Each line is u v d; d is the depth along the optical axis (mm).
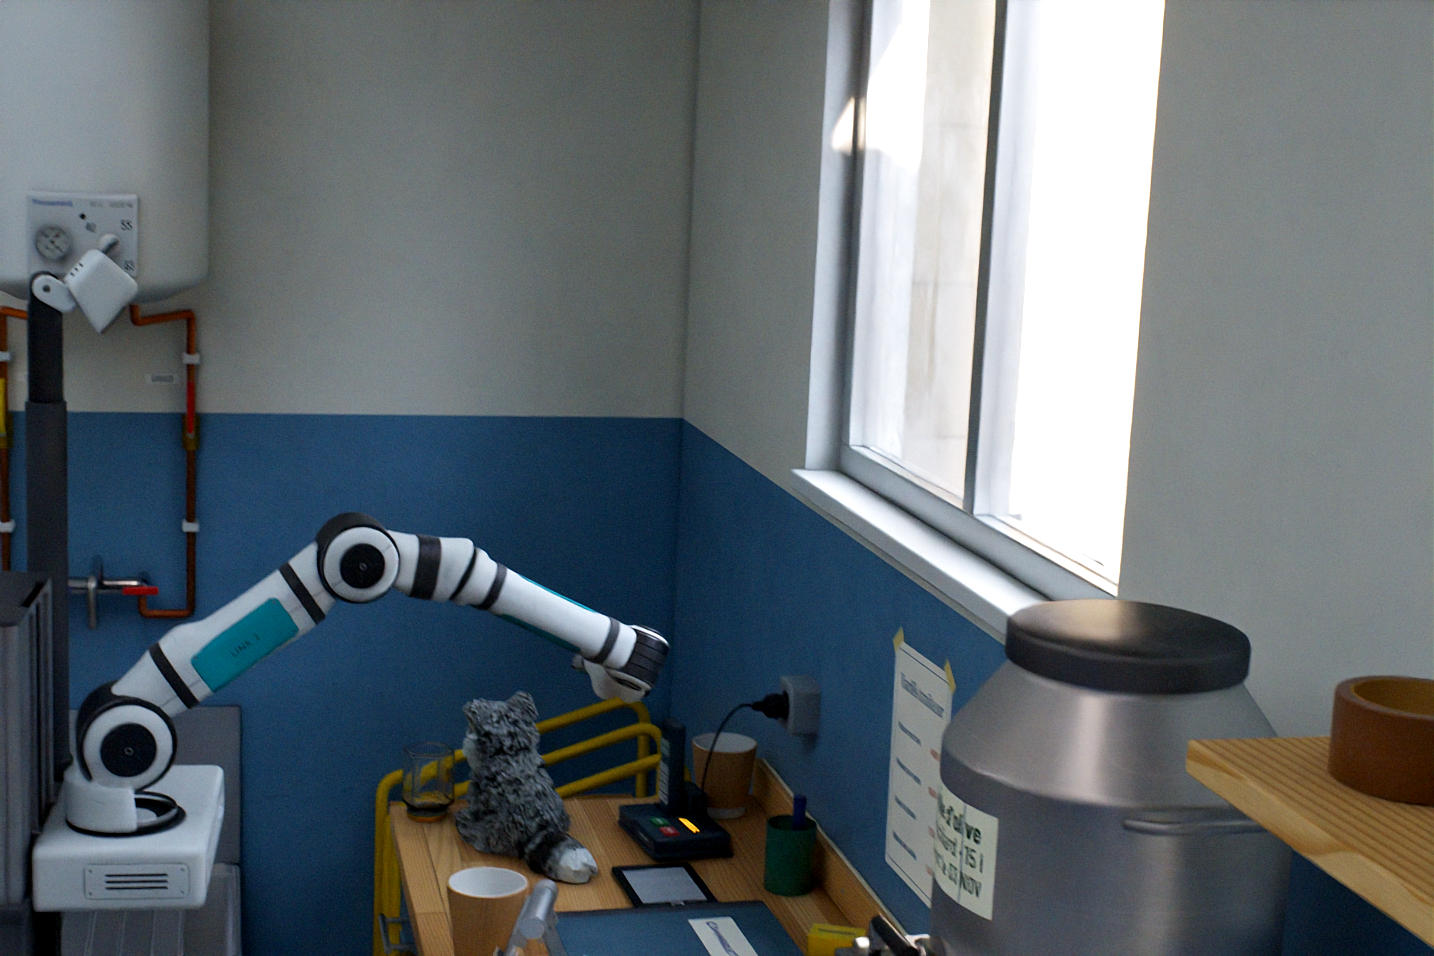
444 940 2674
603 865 2964
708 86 3696
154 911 3575
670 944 2636
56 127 3187
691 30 3772
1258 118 1732
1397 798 1161
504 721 3030
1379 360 1550
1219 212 1800
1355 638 1581
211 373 3687
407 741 3886
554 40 3719
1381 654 1546
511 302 3785
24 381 3616
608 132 3770
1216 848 1412
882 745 2710
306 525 3772
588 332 3827
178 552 3729
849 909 2789
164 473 3699
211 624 2527
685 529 3865
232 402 3704
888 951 1508
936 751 2503
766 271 3297
